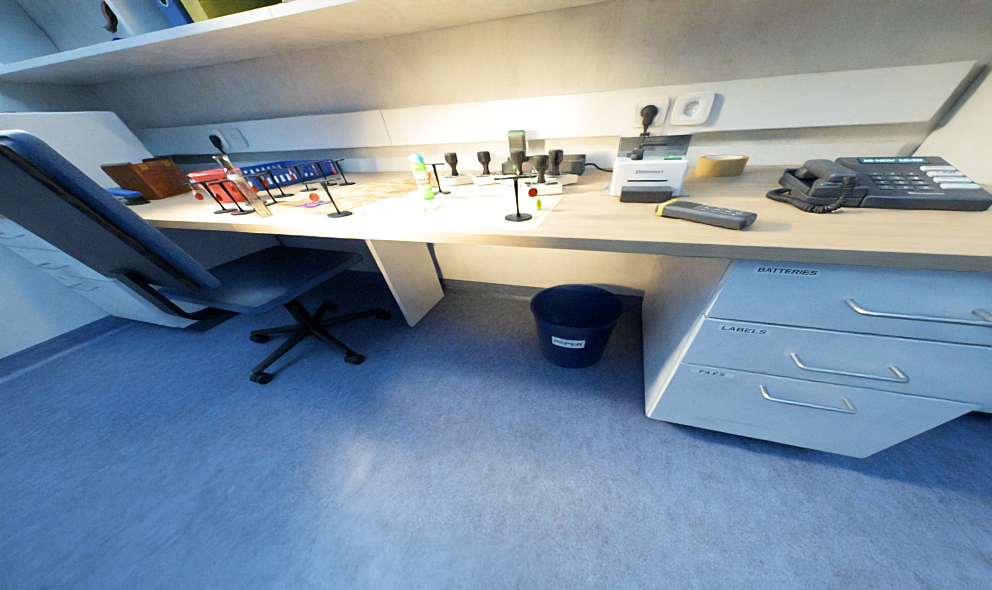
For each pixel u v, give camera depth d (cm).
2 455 91.8
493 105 89.2
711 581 58.3
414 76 93.2
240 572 63.9
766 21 66.9
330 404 101.0
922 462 74.4
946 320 37.2
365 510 72.7
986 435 79.2
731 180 70.8
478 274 148.1
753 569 59.4
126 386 114.3
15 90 113.8
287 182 103.3
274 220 64.5
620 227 47.9
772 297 45.1
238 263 108.3
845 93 68.5
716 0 66.6
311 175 110.8
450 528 68.4
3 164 49.8
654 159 59.0
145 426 97.8
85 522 74.1
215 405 103.7
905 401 52.6
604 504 70.7
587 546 64.1
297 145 117.3
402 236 54.7
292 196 86.3
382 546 66.3
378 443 87.7
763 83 70.9
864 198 48.0
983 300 37.7
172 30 74.6
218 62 104.4
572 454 81.4
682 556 61.8
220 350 129.8
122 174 89.1
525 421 91.0
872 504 67.5
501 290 151.6
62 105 123.7
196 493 78.5
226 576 63.4
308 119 108.2
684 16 69.6
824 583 57.1
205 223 68.0
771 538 63.4
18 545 70.7
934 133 71.4
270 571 63.7
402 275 122.9
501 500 72.8
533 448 83.5
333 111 108.2
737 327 50.7
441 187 84.0
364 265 166.8
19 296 121.8
